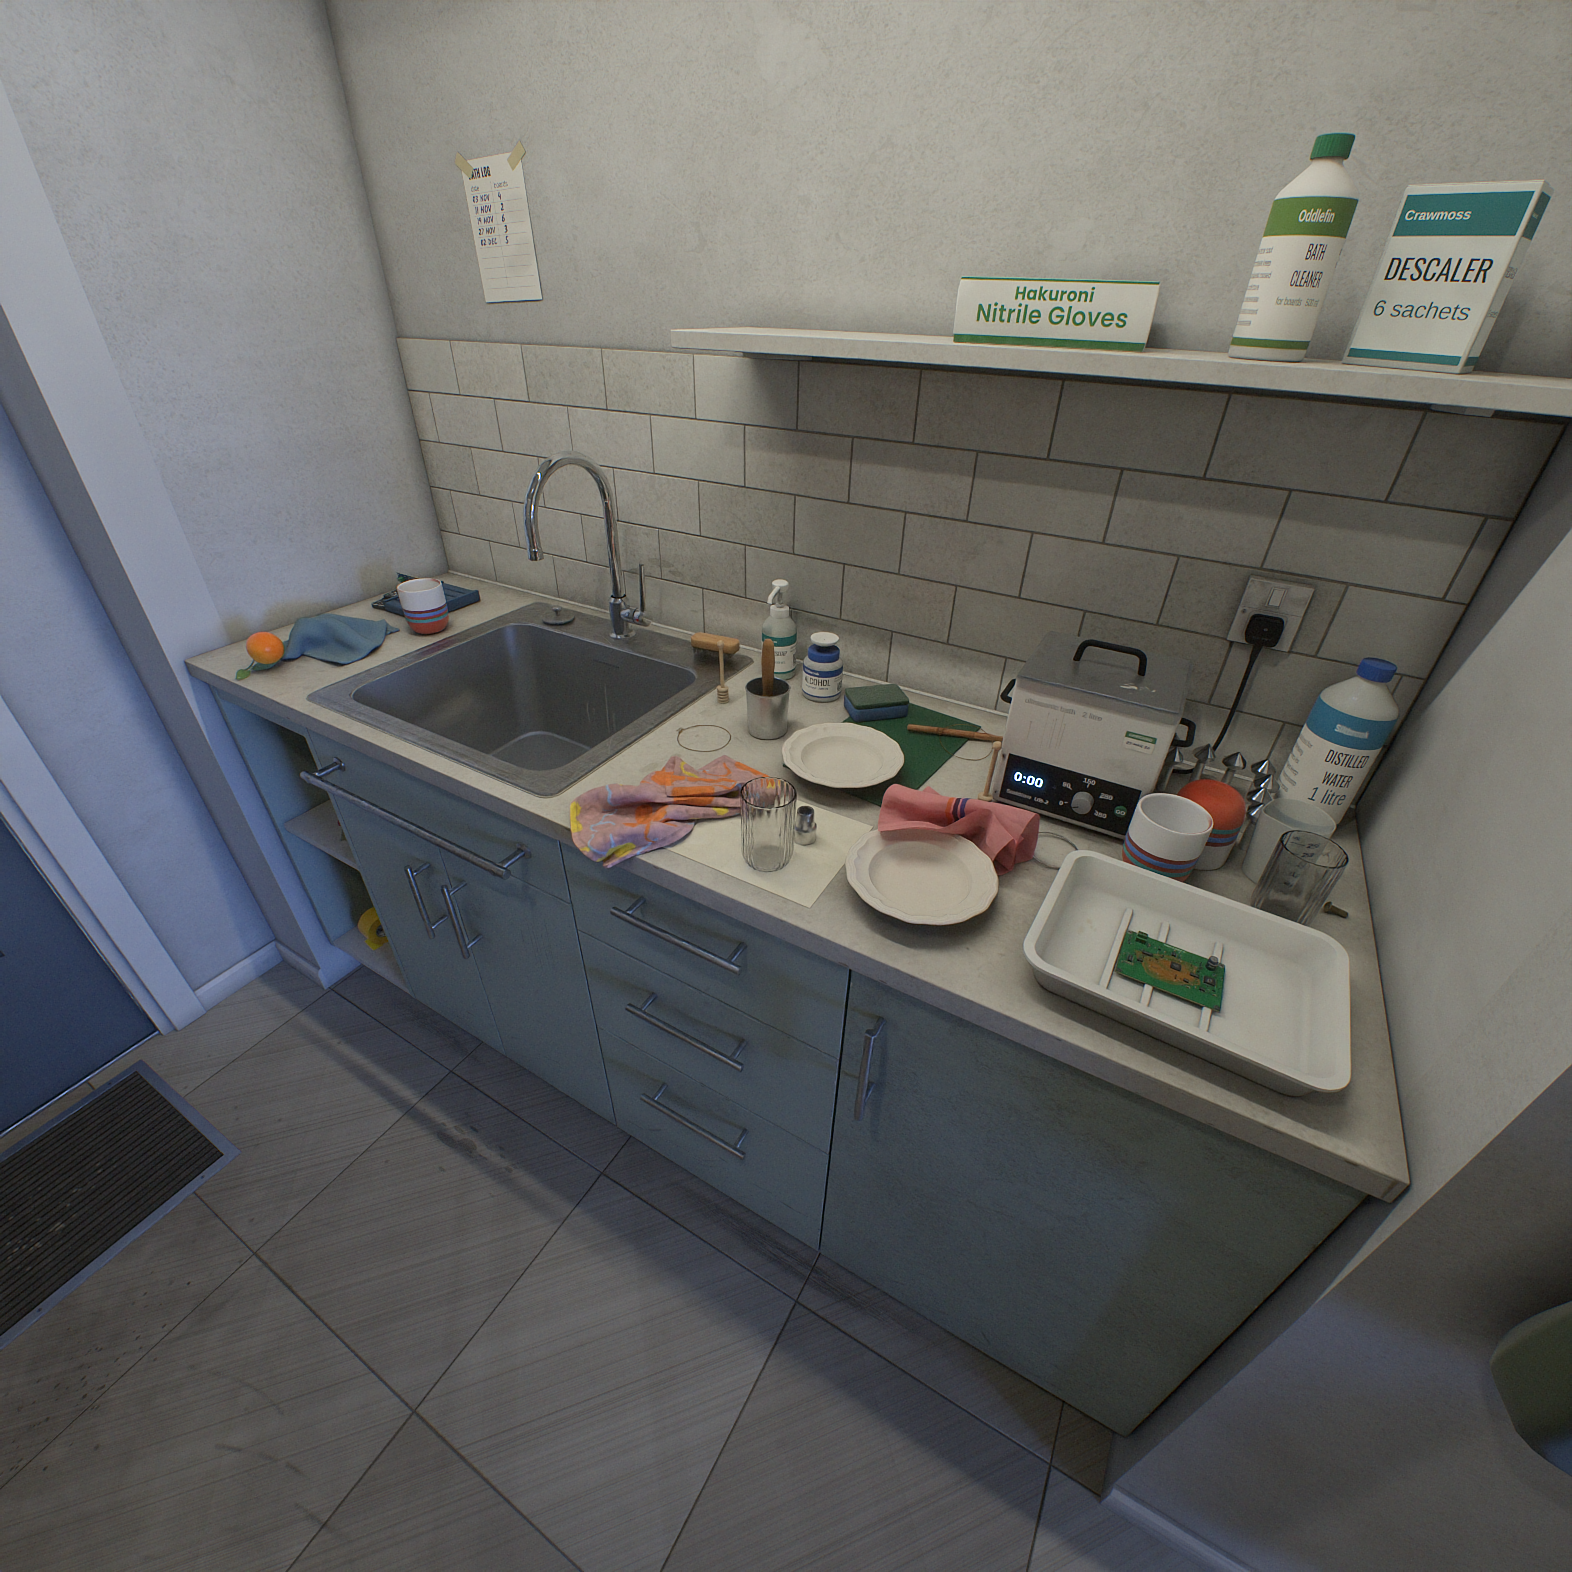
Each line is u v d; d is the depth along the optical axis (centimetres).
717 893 84.6
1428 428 78.6
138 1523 100.3
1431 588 85.2
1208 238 80.8
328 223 132.1
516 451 147.5
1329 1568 85.7
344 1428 110.6
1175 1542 99.6
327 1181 142.2
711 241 108.6
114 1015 160.0
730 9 92.7
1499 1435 62.1
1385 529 84.8
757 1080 104.9
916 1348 121.6
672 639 144.2
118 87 102.7
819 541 123.2
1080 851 84.7
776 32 91.5
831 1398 115.6
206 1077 160.2
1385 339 70.5
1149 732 84.1
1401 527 83.9
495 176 120.8
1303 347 71.7
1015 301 79.5
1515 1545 67.8
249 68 115.0
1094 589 104.8
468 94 116.1
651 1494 105.4
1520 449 75.6
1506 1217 51.9
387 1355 118.7
